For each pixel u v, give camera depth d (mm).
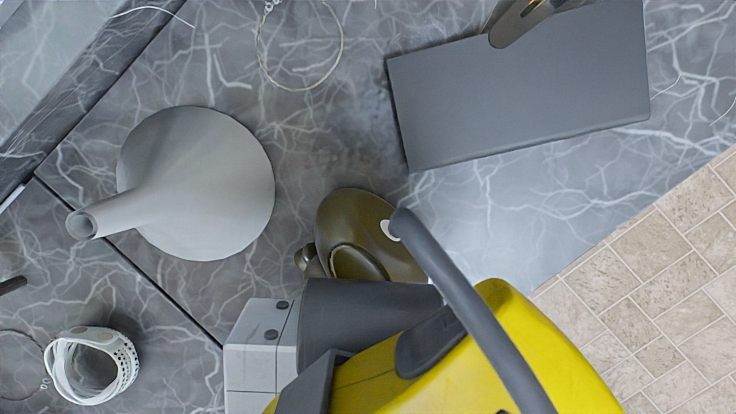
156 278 341
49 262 343
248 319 206
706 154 295
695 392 1335
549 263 317
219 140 291
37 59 265
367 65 296
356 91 301
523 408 96
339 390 140
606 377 1345
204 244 300
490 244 317
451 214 314
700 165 296
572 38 275
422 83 286
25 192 333
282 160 314
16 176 321
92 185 328
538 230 313
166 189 258
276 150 313
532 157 302
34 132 293
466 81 284
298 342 184
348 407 131
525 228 313
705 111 289
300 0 291
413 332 147
